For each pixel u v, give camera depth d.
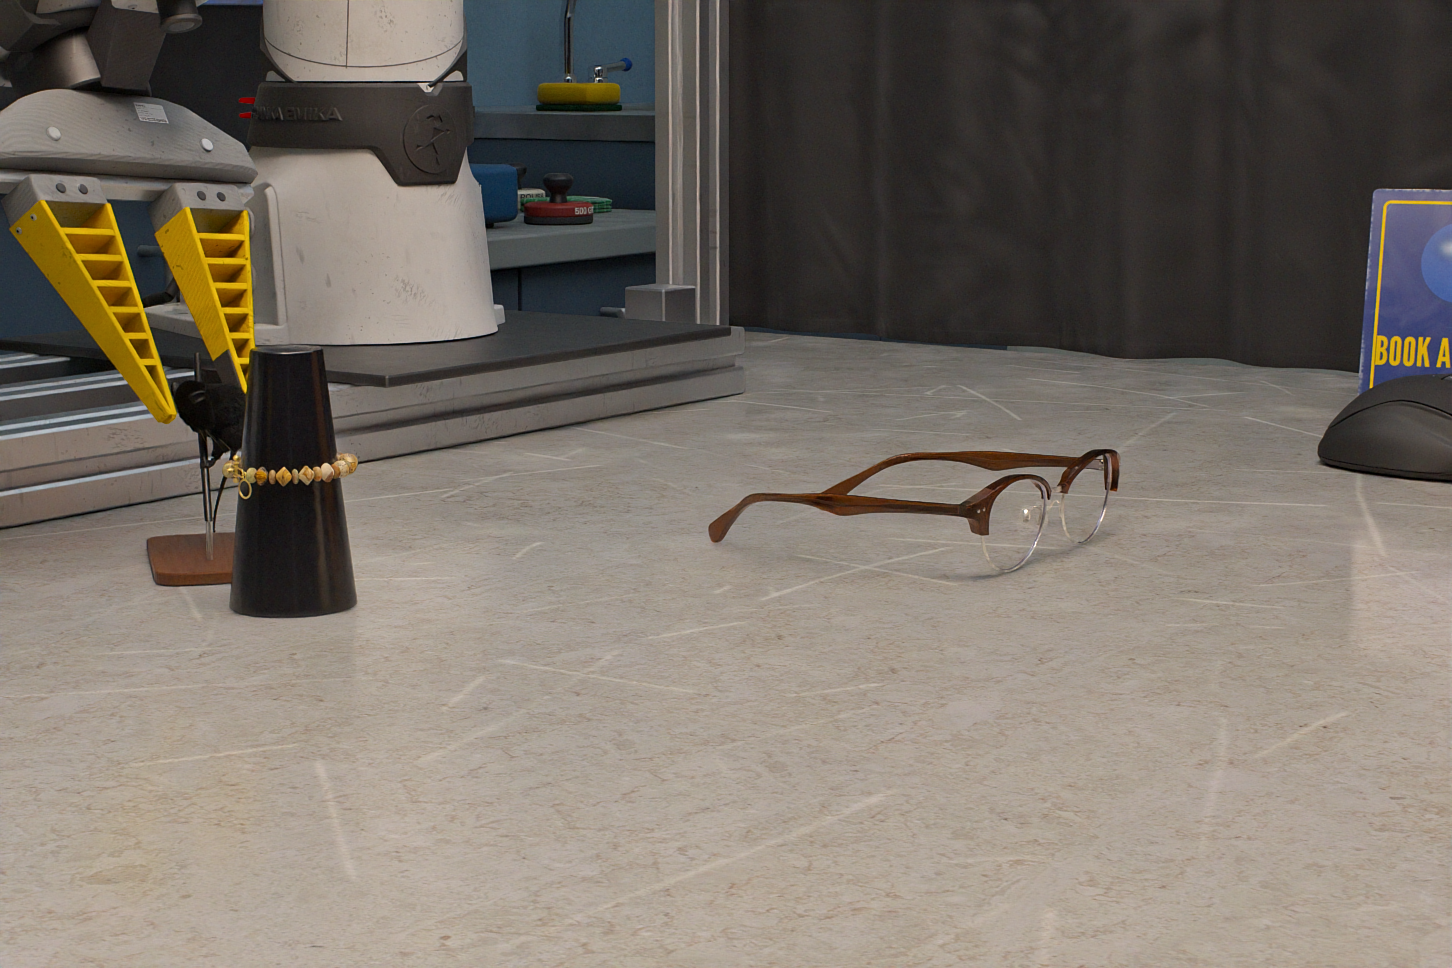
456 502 1.173
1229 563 1.032
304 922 0.603
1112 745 0.758
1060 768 0.734
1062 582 0.994
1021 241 1.799
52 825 0.679
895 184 1.838
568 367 1.412
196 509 1.155
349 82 1.396
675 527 1.111
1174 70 1.707
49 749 0.753
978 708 0.801
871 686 0.829
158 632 0.907
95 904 0.615
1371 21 1.620
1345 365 1.666
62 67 1.030
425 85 1.399
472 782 0.719
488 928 0.598
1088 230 1.756
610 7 3.919
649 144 3.222
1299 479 1.238
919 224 1.828
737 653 0.875
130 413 1.170
